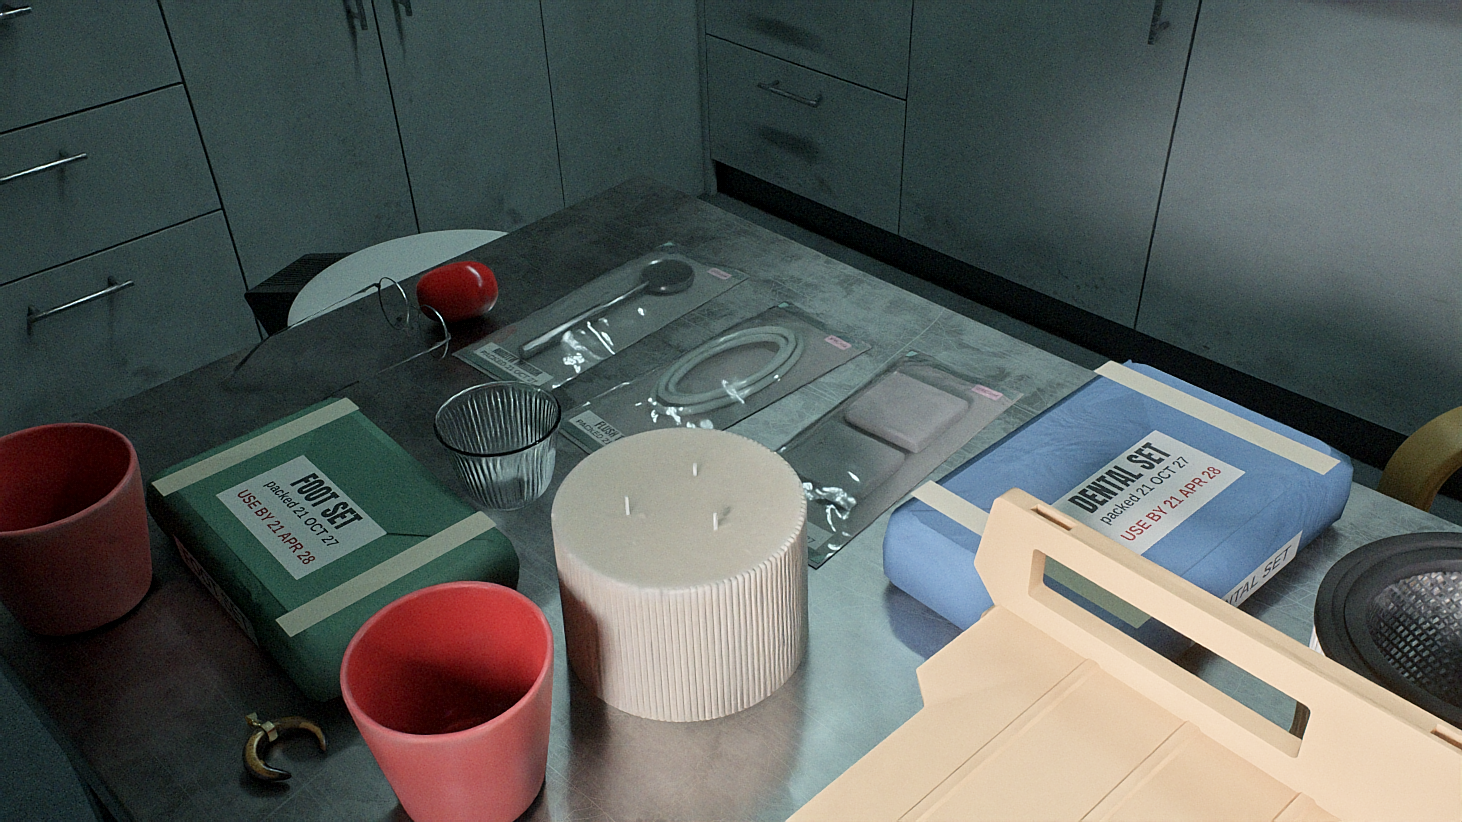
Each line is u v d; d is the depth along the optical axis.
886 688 0.774
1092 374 1.020
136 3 2.163
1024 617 0.684
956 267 2.834
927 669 0.660
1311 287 2.227
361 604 0.783
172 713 0.784
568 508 0.760
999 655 0.666
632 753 0.743
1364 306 2.179
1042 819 0.589
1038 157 2.498
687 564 0.719
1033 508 0.653
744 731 0.752
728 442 0.805
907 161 2.736
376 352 1.085
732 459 0.792
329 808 0.724
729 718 0.760
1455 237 2.038
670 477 0.782
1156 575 0.611
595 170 2.983
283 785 0.738
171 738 0.769
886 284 1.140
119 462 0.850
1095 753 0.617
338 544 0.824
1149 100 2.287
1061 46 2.363
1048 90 2.420
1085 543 0.630
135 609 0.855
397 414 1.013
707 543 0.733
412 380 1.050
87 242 2.260
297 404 1.029
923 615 0.820
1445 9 1.918
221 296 2.466
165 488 0.876
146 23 2.185
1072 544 0.635
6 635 0.842
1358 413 2.269
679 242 1.215
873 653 0.796
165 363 2.445
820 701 0.767
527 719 0.657
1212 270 2.341
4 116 2.100
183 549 0.856
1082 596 0.745
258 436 0.918
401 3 2.451
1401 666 0.711
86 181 2.219
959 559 0.779
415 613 0.715
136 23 2.175
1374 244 2.125
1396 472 1.585
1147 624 0.732
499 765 0.662
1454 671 0.711
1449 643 0.698
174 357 2.452
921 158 2.705
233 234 2.432
